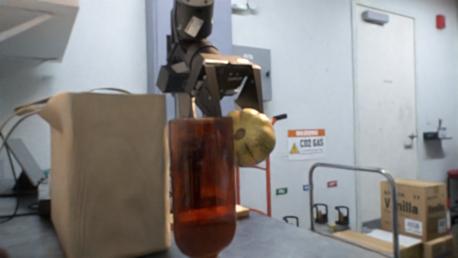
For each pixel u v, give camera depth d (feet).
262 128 1.598
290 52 8.191
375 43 9.841
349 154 9.208
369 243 5.964
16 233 2.182
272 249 1.768
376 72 9.847
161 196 1.775
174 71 2.051
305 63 8.434
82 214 1.564
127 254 1.673
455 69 12.082
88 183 1.589
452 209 11.857
